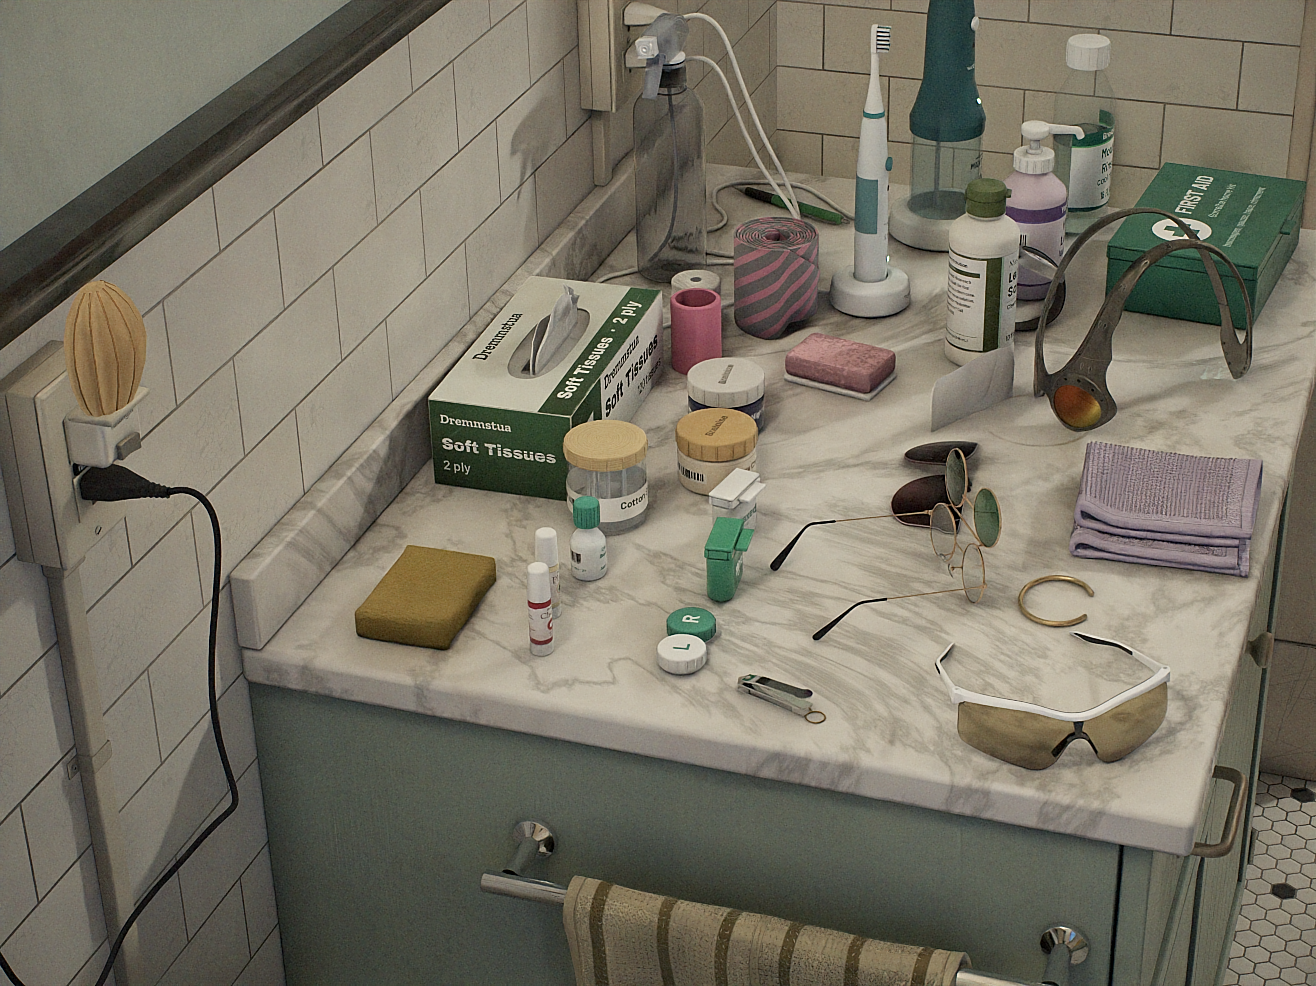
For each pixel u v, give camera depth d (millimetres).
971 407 1983
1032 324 2123
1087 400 1934
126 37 1485
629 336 1958
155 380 1554
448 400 1868
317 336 1765
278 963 1857
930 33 2200
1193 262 2098
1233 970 2687
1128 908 1579
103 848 1560
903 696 1642
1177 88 2635
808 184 2412
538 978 1779
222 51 1599
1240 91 2614
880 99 2077
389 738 1716
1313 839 2883
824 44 2746
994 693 1643
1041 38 2659
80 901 1560
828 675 1666
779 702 1637
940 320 2140
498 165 2040
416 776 1725
